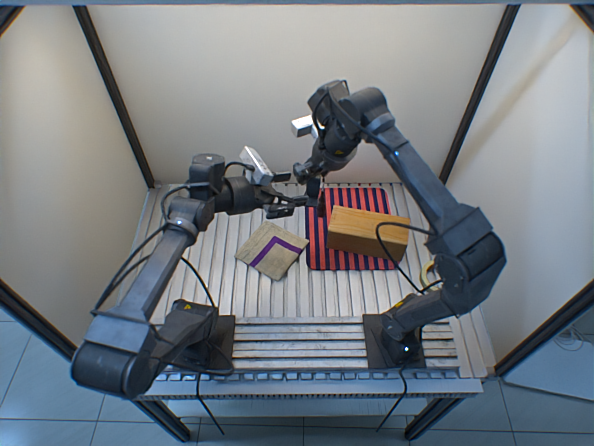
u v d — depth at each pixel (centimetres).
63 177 81.0
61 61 80.5
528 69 82.5
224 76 99.8
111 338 55.0
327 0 62.5
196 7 86.8
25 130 69.6
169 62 96.7
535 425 161.1
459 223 57.4
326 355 92.5
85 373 53.4
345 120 64.1
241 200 78.6
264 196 82.1
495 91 96.0
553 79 74.6
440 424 161.2
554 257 74.6
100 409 164.5
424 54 95.7
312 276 109.5
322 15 88.4
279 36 92.0
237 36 91.9
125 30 90.6
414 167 59.6
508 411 164.2
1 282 60.9
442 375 95.0
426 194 58.4
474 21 89.7
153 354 65.2
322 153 73.8
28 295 70.1
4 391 168.5
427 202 58.4
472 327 102.1
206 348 88.0
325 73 99.4
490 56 94.2
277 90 103.0
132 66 97.5
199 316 80.5
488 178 99.7
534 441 157.6
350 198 125.5
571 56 69.8
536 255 80.1
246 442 157.2
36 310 72.3
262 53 95.1
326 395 93.3
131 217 114.8
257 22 89.5
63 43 81.3
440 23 90.0
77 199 86.2
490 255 57.5
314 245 115.0
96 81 94.8
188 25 89.8
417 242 116.2
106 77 98.0
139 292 59.5
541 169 78.4
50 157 76.7
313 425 160.9
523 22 84.2
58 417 162.5
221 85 101.7
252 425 161.0
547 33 76.3
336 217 109.6
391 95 104.4
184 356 88.0
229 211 80.9
